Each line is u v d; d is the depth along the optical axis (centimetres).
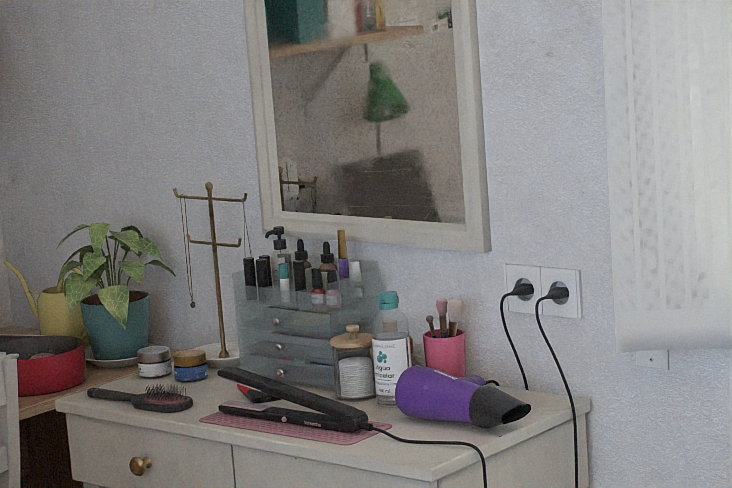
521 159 305.3
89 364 360.1
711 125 269.6
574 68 295.1
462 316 319.9
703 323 276.1
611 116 272.6
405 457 278.3
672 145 285.8
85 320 356.0
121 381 336.9
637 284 276.5
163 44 356.4
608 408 303.1
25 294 384.7
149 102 362.1
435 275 322.2
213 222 341.0
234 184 350.7
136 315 354.6
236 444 298.4
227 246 339.7
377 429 289.5
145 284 372.9
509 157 306.9
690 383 291.8
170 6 353.2
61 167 383.4
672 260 289.7
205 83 350.8
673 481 297.4
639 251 275.9
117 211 374.4
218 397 320.7
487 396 286.5
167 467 312.5
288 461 292.9
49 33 377.9
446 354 311.2
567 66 295.9
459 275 318.6
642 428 299.4
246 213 350.1
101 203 377.2
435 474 272.6
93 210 379.2
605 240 297.3
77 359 343.6
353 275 323.1
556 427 297.8
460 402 288.9
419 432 290.7
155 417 311.0
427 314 325.1
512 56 302.6
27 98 386.5
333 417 295.9
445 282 321.0
